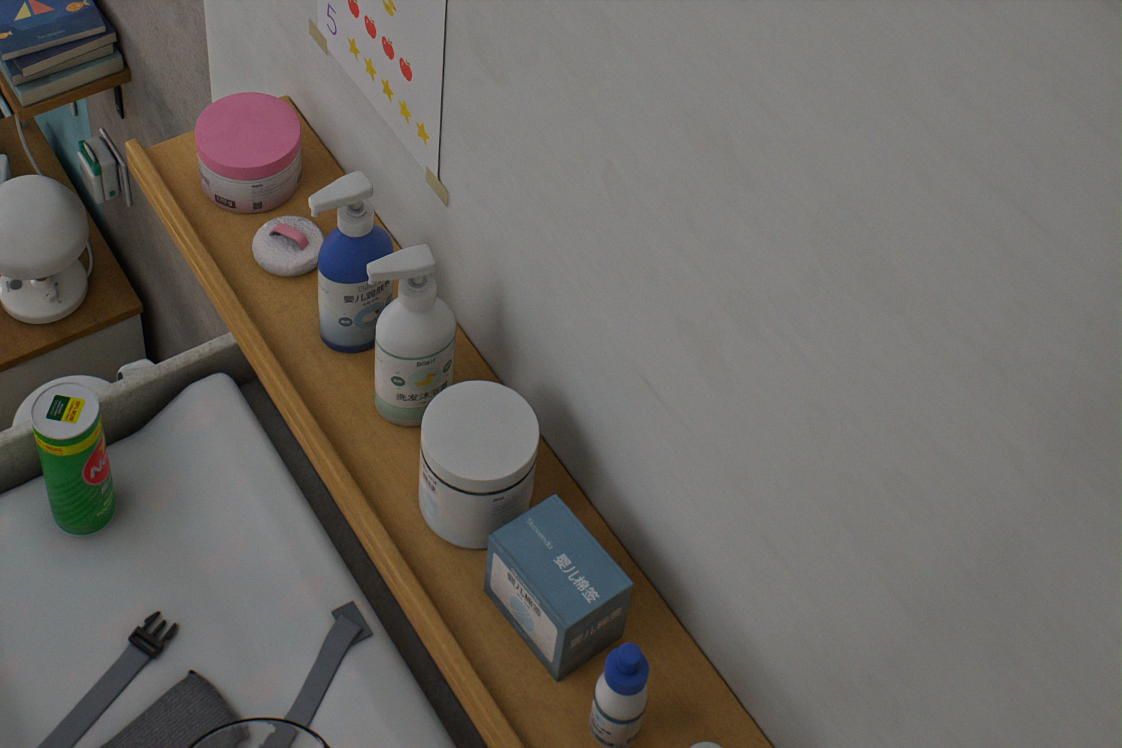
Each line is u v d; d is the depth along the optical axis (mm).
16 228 2298
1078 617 803
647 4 964
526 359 1298
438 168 1326
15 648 1648
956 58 747
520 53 1130
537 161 1162
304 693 1603
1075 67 685
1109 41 664
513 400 1229
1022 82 715
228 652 1648
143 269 2461
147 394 1830
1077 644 811
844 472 945
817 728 1077
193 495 1762
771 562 1057
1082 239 715
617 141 1051
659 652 1187
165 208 1467
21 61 2040
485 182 1254
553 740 1139
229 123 1479
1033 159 725
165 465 1796
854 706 1024
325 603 1640
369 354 1374
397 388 1287
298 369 1362
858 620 986
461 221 1321
